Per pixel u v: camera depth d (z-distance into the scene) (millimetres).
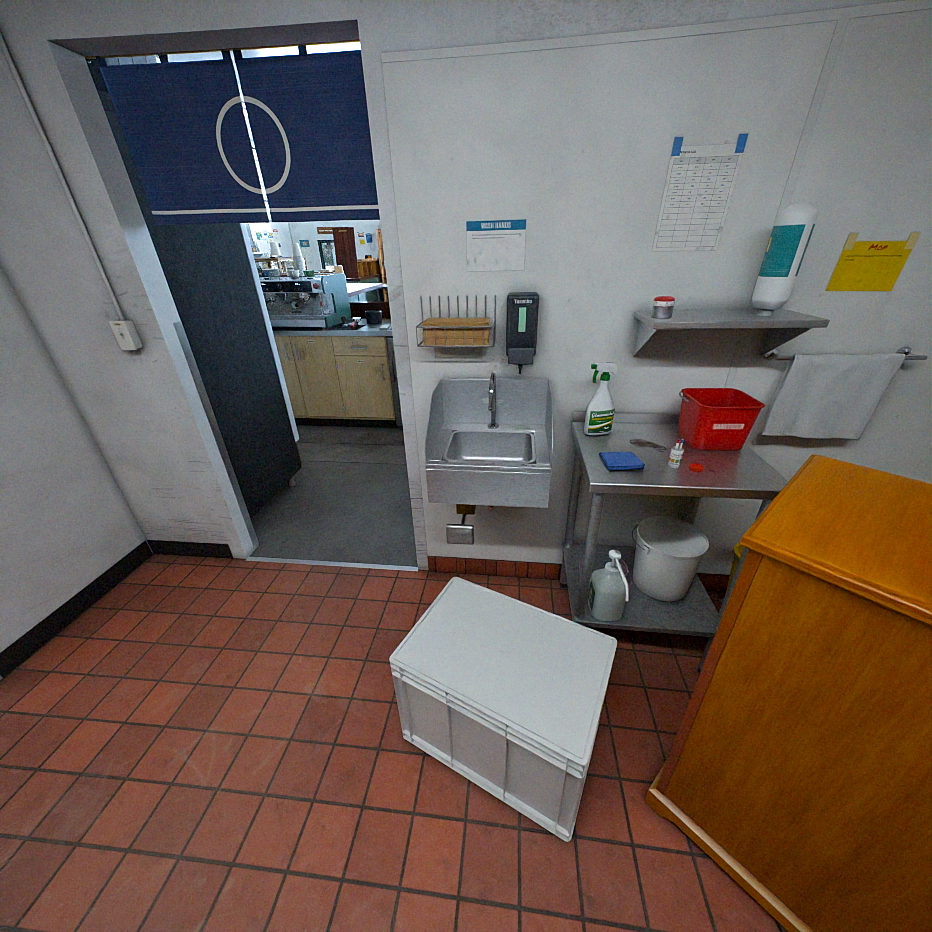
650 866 1131
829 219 1257
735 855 1079
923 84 1105
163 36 1253
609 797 1266
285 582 2104
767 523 789
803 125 1165
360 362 3539
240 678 1643
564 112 1206
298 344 3527
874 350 1414
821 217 1257
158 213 1623
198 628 1865
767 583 782
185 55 5012
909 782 721
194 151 1509
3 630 1678
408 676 1206
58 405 1838
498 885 1103
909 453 1569
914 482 907
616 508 1835
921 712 673
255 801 1281
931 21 1053
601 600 1480
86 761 1400
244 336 2309
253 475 2428
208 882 1127
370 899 1087
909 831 749
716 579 1951
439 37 1165
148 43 1295
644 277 1384
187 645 1787
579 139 1231
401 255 1438
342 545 2353
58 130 1387
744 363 1479
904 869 778
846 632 712
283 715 1508
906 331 1377
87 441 1963
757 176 1227
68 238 1551
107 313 1675
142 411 1883
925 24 1057
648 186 1266
